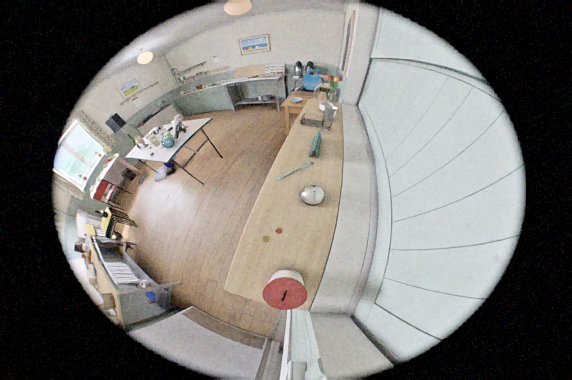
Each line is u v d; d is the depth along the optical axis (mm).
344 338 104
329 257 339
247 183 1510
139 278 646
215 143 1941
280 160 526
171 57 956
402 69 194
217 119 2429
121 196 1485
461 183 106
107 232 624
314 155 536
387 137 408
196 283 904
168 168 1735
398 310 111
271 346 444
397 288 162
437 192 166
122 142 1357
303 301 188
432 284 89
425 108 176
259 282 304
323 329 150
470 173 86
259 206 429
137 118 1467
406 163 289
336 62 1343
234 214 1322
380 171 443
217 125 2272
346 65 596
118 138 1209
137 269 707
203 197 1432
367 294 238
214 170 1635
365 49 326
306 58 1389
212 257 1079
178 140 936
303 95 1299
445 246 109
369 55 363
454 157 122
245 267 328
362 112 722
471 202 81
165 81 1509
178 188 1513
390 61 233
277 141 1867
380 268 259
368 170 492
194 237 1181
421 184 220
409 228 226
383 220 348
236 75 1853
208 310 732
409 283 141
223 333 475
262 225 397
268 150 1773
